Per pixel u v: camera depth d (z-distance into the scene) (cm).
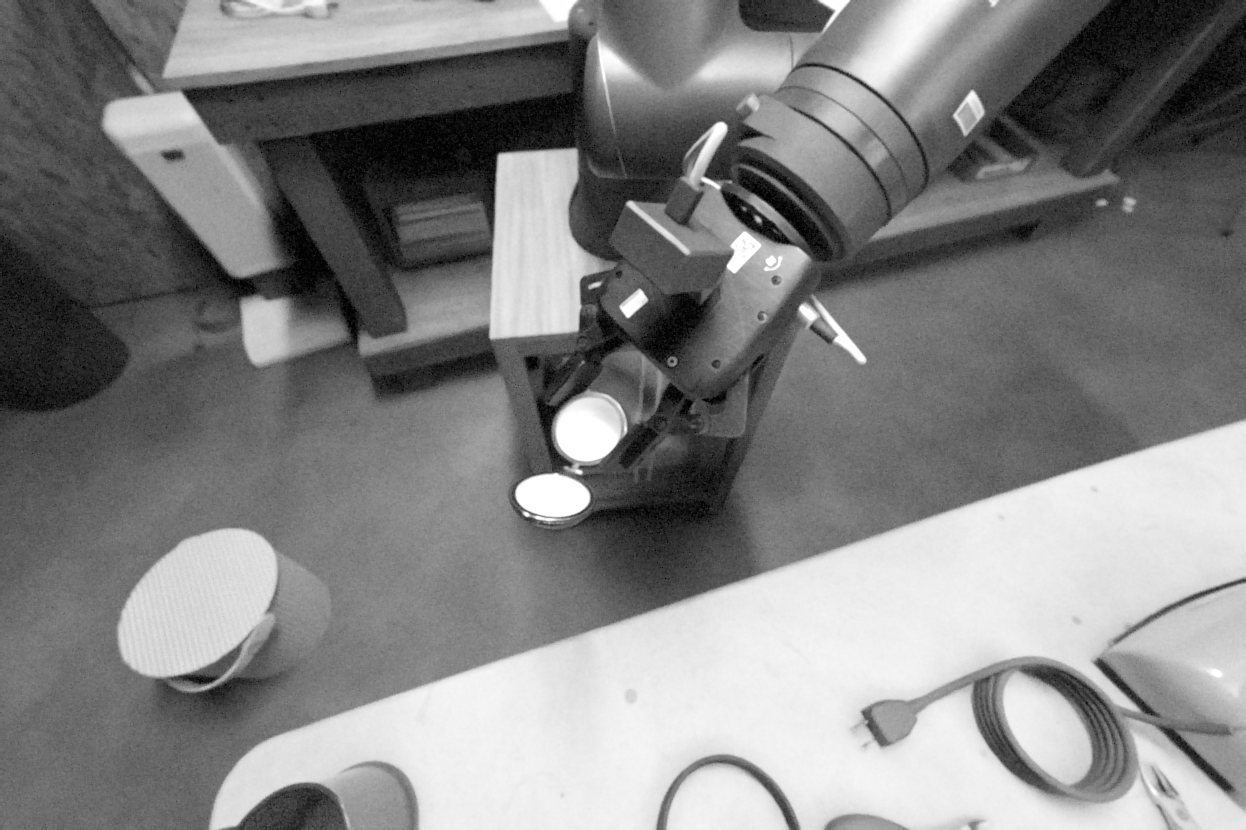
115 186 147.9
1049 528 53.3
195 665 90.8
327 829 39.7
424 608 119.6
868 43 24.3
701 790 41.4
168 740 106.2
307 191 98.7
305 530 130.4
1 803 101.6
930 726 43.7
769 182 26.6
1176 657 41.1
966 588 50.0
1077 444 142.1
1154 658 41.8
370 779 38.3
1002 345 162.1
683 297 28.9
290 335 158.7
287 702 109.3
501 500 134.5
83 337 147.4
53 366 142.7
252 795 41.7
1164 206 198.7
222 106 81.3
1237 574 50.8
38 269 140.1
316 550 127.5
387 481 137.8
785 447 142.5
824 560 51.6
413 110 89.4
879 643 47.3
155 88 123.0
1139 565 51.2
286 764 42.7
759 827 40.1
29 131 133.9
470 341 138.9
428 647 114.9
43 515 133.7
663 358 29.0
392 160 126.5
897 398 151.2
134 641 93.2
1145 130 227.6
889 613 48.7
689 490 121.1
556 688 45.5
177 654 91.8
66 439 146.1
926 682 45.5
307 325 160.1
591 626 117.1
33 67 124.9
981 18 23.1
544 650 47.3
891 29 23.9
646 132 36.5
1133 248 186.1
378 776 39.4
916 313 170.1
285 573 104.4
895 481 136.4
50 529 131.5
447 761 42.6
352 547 127.8
